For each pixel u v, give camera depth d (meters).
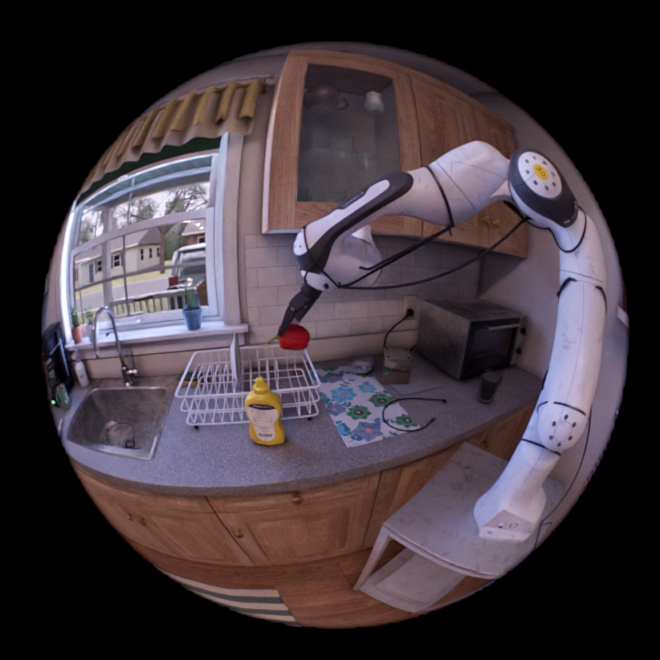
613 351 0.460
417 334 1.257
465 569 0.267
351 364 1.028
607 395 0.474
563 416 0.211
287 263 0.977
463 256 1.212
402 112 0.579
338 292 1.078
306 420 0.759
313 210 0.634
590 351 0.208
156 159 0.642
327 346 1.130
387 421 0.755
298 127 0.532
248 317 0.999
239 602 0.514
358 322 1.151
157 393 0.851
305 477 0.548
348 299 1.102
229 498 0.558
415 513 0.452
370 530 0.827
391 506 0.801
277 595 0.657
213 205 0.903
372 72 0.483
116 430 0.754
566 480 0.607
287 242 0.949
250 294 0.972
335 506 0.684
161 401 0.863
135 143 0.473
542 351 0.918
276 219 0.614
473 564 0.269
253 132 0.744
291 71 0.425
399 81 0.516
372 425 0.739
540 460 0.291
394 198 0.342
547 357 0.887
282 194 0.595
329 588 0.750
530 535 0.264
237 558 0.697
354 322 1.145
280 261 0.966
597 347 0.201
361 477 0.669
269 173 0.564
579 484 0.470
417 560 0.734
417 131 0.618
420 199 0.335
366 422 0.753
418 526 0.416
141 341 0.831
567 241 0.222
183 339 0.929
